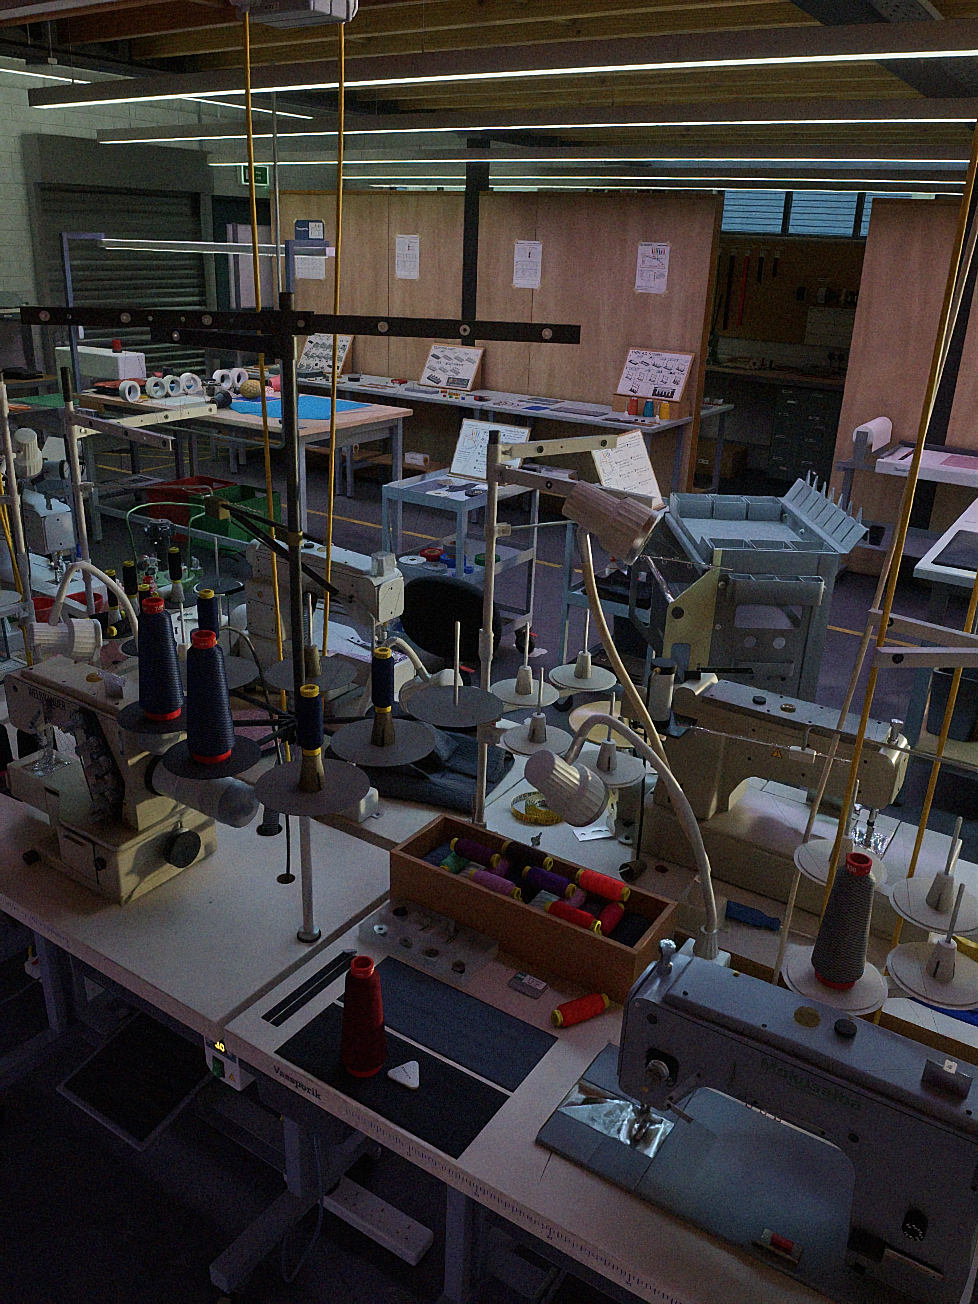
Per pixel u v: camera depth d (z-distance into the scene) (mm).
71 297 5545
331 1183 1900
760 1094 1072
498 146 9280
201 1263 1851
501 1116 1263
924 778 3715
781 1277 1070
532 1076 1327
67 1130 2116
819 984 1195
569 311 6602
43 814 1872
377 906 1682
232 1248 1734
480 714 1450
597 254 6382
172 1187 2000
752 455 8825
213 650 1243
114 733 1584
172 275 8773
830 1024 1066
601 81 4742
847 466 5391
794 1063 1037
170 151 8268
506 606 4724
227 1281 1684
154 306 8686
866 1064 1014
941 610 3235
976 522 3747
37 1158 2047
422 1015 1425
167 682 1372
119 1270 1829
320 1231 1925
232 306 7695
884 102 3381
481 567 4318
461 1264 1619
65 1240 1879
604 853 1799
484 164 6679
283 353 1246
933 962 1211
